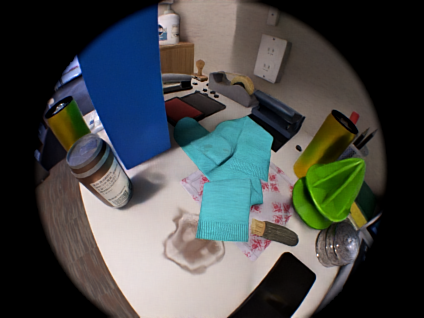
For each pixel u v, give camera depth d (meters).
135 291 0.124
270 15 0.197
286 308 0.114
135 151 0.207
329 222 0.160
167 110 0.303
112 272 0.132
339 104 0.225
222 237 0.174
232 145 0.269
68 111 0.119
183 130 0.278
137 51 0.108
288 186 0.229
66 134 0.131
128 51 0.102
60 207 0.781
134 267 0.142
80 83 2.413
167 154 0.248
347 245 0.126
